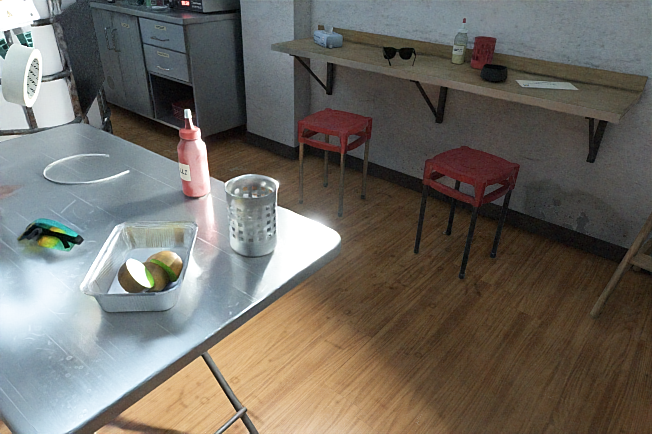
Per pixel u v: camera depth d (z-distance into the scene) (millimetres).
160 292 729
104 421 607
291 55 2570
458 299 1964
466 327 1822
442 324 1833
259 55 3009
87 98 2296
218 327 733
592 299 1987
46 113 2027
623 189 2096
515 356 1700
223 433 1406
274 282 832
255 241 873
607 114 1670
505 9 2129
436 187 2009
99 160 1257
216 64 3017
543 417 1483
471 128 2443
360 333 1779
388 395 1539
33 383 633
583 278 2111
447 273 2116
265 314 1854
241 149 3287
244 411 1335
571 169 2205
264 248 888
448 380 1599
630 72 1920
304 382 1575
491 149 2417
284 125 3101
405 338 1763
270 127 3195
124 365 664
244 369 1616
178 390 1534
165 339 708
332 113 2531
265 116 3186
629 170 2054
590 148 2007
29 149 1307
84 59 2321
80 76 2203
